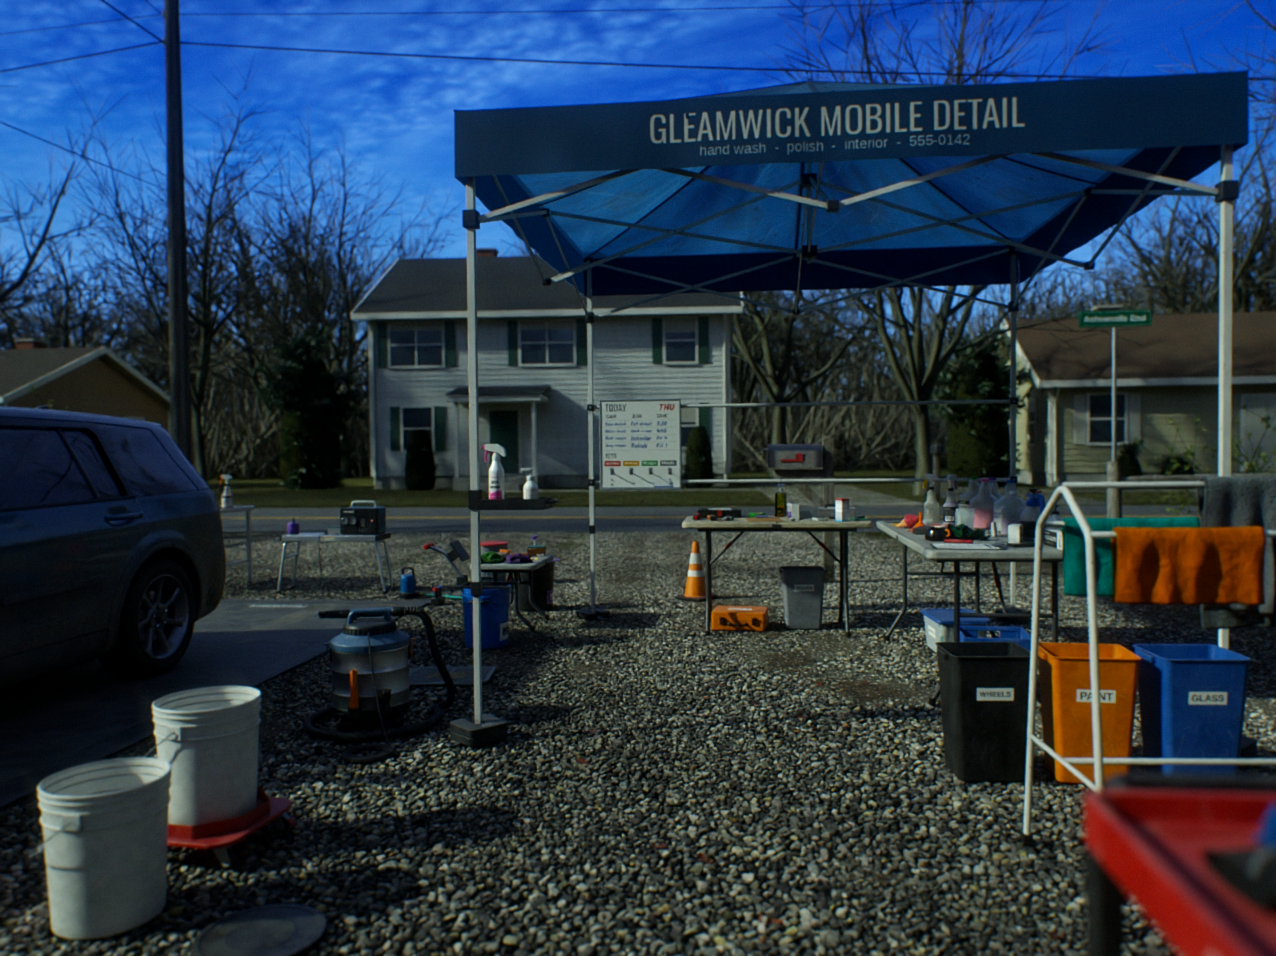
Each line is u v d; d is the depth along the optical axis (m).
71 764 3.704
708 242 6.591
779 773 3.579
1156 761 2.604
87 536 4.618
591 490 6.896
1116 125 3.608
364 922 2.471
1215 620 2.617
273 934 2.372
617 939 2.367
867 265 6.698
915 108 3.685
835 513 6.408
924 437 23.654
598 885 2.674
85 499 4.730
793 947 2.324
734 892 2.604
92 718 4.362
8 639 4.151
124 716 4.394
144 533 5.071
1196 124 3.577
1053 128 3.632
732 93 4.833
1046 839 2.944
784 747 3.869
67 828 2.344
